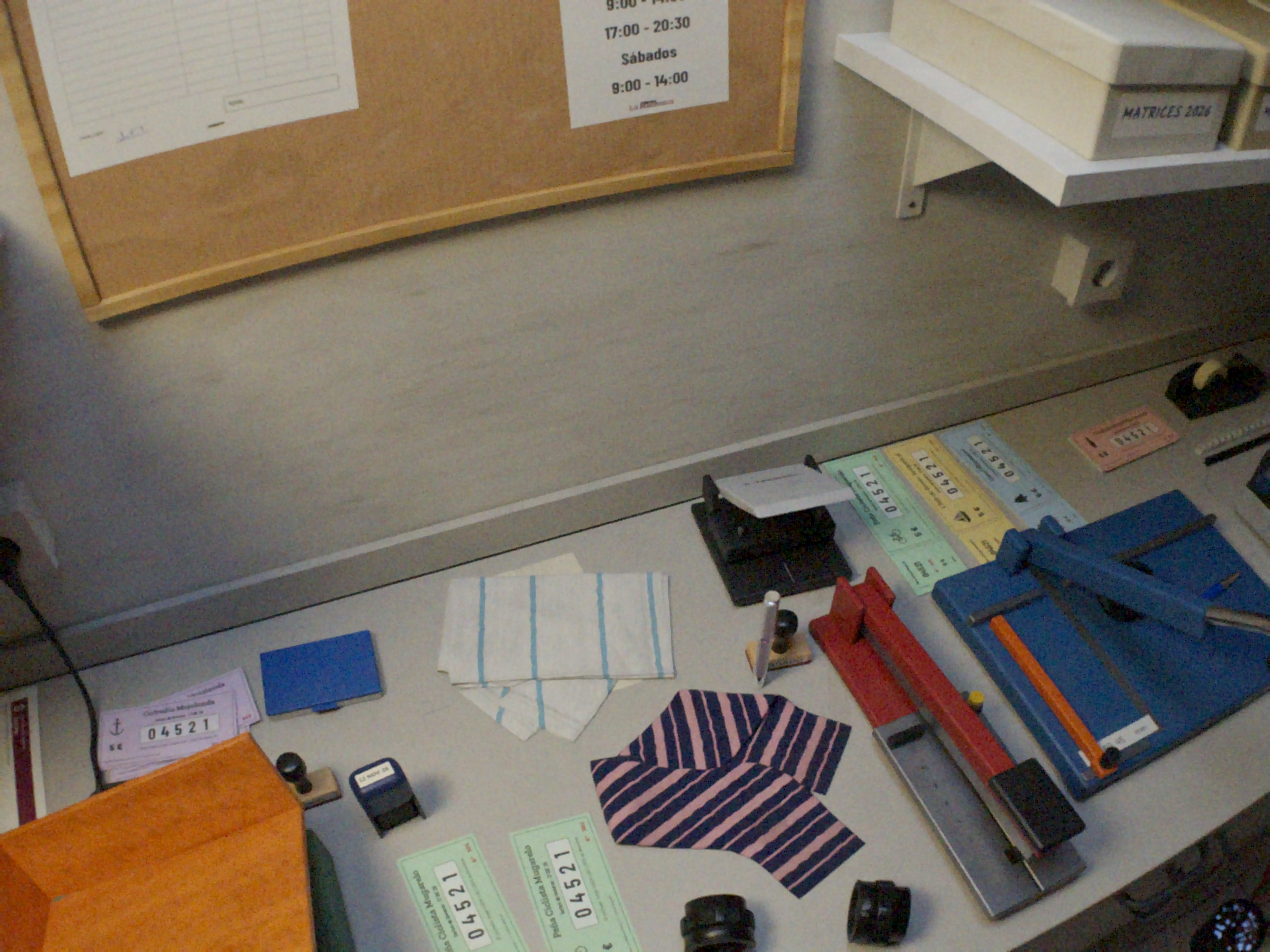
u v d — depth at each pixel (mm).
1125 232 1040
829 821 799
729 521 984
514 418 917
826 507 1063
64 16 499
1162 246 1084
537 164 725
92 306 654
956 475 1091
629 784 815
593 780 836
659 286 868
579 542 1033
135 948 586
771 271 901
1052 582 938
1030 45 578
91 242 623
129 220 625
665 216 815
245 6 550
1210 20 577
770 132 776
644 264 844
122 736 851
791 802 814
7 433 709
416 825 804
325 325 769
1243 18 600
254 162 636
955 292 1011
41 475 752
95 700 885
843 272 934
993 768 732
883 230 912
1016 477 1088
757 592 957
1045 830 671
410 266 761
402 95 643
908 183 873
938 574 988
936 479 1087
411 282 772
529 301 829
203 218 650
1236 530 1026
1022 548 913
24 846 636
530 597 969
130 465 785
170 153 603
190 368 745
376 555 958
